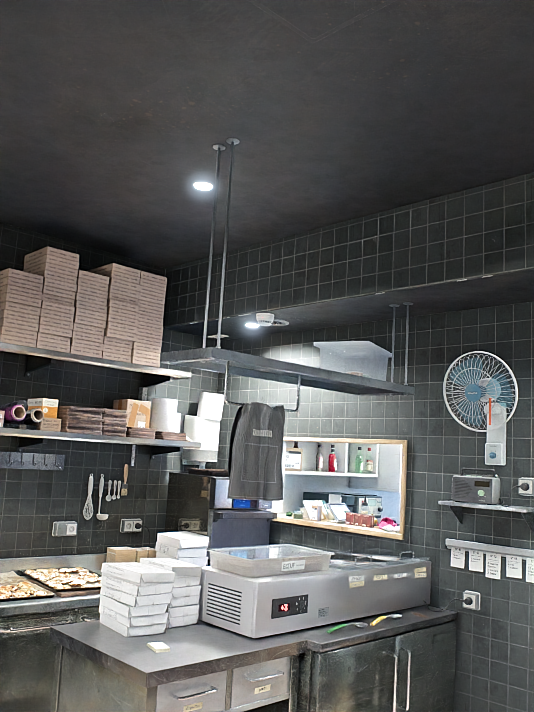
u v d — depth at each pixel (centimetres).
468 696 342.1
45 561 413.0
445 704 339.1
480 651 341.3
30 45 223.8
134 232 415.9
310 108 255.7
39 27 213.6
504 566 339.2
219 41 216.7
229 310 435.6
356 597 320.4
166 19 206.7
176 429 472.9
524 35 203.4
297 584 293.5
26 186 350.0
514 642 329.6
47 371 425.5
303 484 548.7
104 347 415.5
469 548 352.6
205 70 233.9
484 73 225.1
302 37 212.1
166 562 303.6
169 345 492.5
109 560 437.5
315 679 276.9
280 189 335.8
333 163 302.6
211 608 294.9
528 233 296.1
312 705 276.0
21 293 378.0
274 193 341.4
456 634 352.1
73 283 403.3
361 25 204.2
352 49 216.8
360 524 418.5
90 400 445.2
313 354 454.4
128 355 427.4
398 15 198.4
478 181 311.7
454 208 325.4
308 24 203.6
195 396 506.0
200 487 437.8
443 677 339.2
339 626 297.5
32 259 406.3
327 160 299.9
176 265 484.8
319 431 440.7
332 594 308.8
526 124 256.9
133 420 441.7
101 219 395.3
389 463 560.3
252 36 213.0
